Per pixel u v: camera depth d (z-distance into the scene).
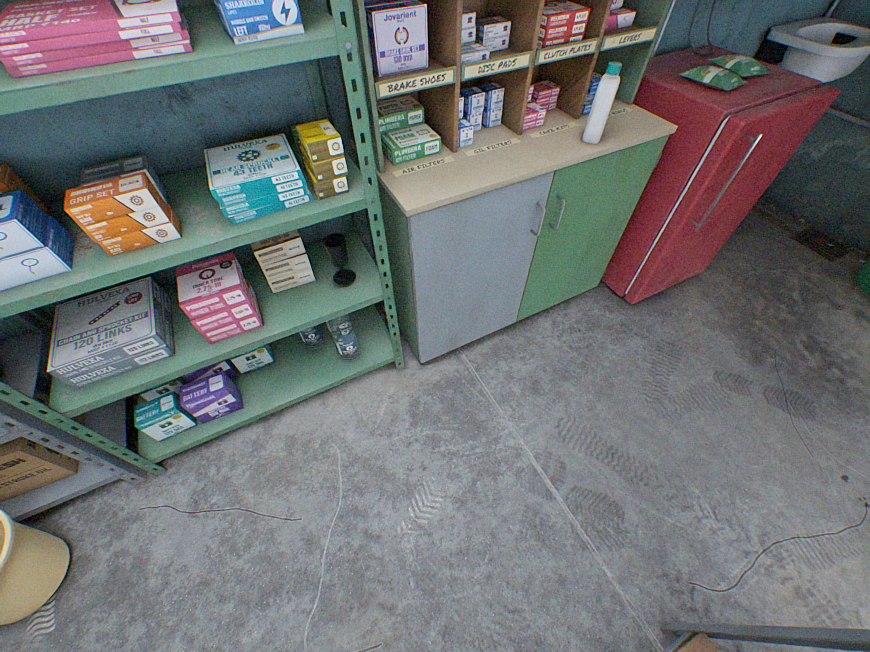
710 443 1.338
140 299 1.046
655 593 1.073
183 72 0.591
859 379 1.490
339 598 1.074
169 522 1.199
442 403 1.446
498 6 1.006
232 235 0.822
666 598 1.065
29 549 1.001
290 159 0.848
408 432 1.376
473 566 1.118
